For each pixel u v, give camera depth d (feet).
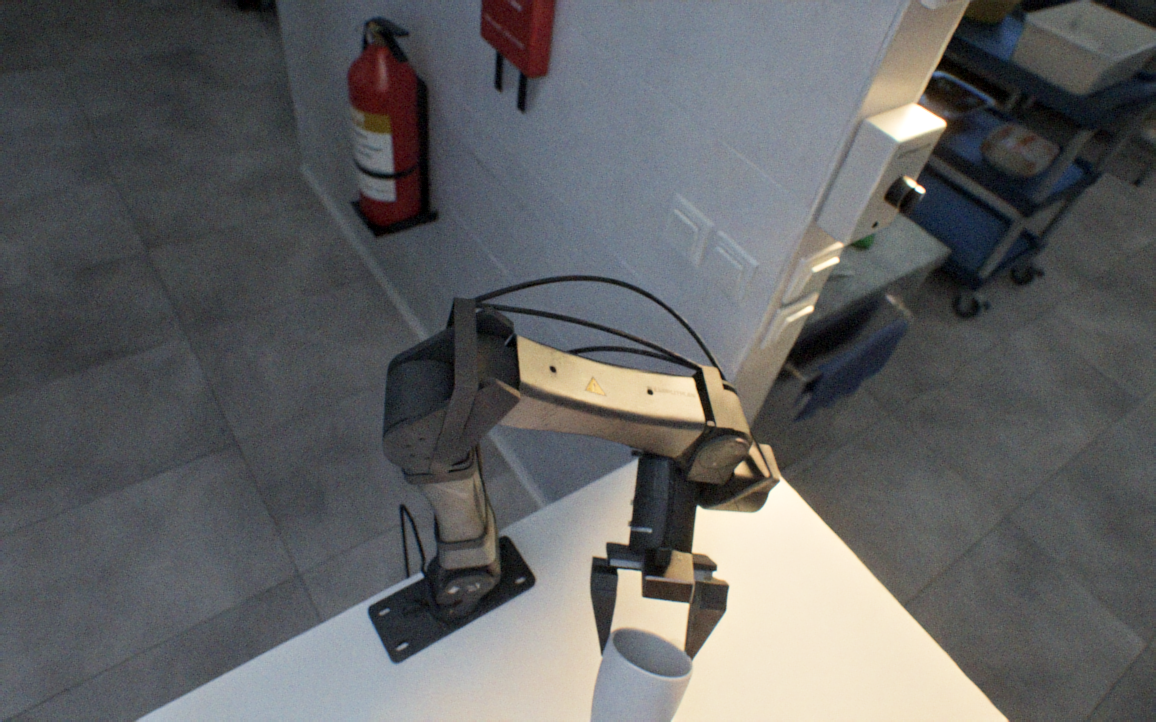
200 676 5.209
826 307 4.422
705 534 3.183
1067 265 10.149
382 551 6.031
